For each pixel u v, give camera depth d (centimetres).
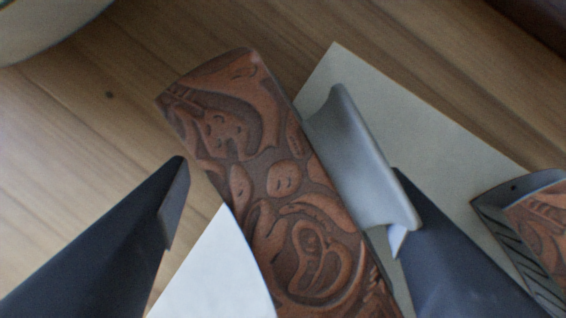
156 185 9.6
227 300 13.4
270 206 10.1
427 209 9.5
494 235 14.2
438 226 8.9
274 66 14.6
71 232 13.3
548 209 11.1
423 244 8.6
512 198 13.9
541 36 15.1
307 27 14.9
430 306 7.8
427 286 8.0
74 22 10.3
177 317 13.2
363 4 15.2
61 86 13.8
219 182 10.4
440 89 15.1
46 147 13.6
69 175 13.5
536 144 15.1
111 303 6.6
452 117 15.0
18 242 13.1
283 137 10.3
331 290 9.9
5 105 13.6
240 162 10.3
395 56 15.1
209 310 13.3
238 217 10.2
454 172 14.6
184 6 14.6
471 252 8.2
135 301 7.5
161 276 13.4
